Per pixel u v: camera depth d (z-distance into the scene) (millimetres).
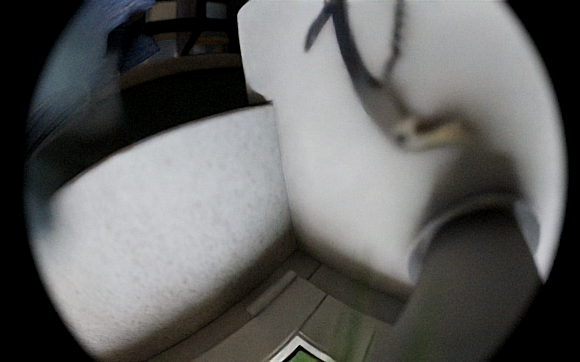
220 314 157
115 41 73
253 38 127
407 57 61
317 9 76
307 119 134
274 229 209
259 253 196
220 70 622
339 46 79
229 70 656
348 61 81
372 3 53
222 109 699
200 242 127
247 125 143
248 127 144
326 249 201
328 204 162
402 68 67
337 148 127
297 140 153
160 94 452
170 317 97
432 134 64
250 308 144
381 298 154
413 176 91
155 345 68
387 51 67
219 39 1156
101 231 53
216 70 607
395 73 72
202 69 540
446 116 61
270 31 111
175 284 107
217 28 516
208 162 122
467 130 54
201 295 132
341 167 132
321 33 87
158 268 93
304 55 105
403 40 53
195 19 404
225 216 146
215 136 121
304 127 140
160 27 310
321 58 98
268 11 99
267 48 124
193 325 121
